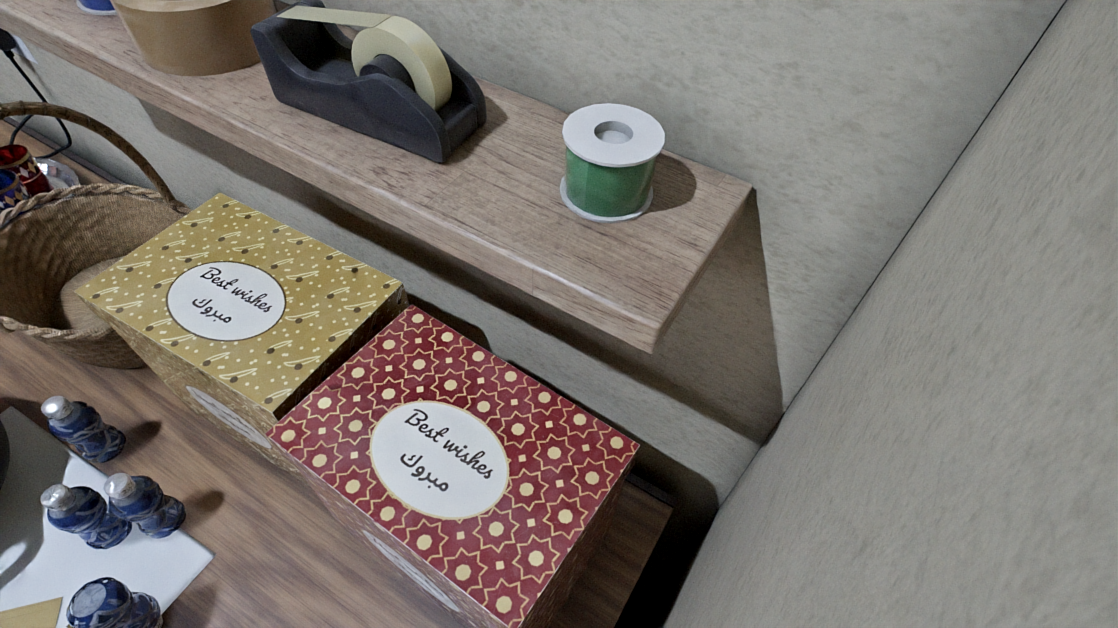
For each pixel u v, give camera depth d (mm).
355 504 474
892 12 298
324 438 508
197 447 753
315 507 713
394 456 501
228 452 751
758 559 316
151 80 445
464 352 570
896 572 139
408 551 465
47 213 861
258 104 432
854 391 289
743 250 450
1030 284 146
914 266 298
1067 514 89
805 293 446
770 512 353
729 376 560
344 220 758
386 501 477
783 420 531
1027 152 204
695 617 449
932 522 133
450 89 395
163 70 450
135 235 920
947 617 108
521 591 440
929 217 325
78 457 737
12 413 769
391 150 406
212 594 649
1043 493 98
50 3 509
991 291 170
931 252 275
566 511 479
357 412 525
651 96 402
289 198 799
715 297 499
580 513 478
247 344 564
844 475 228
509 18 420
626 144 347
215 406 661
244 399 538
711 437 647
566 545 462
